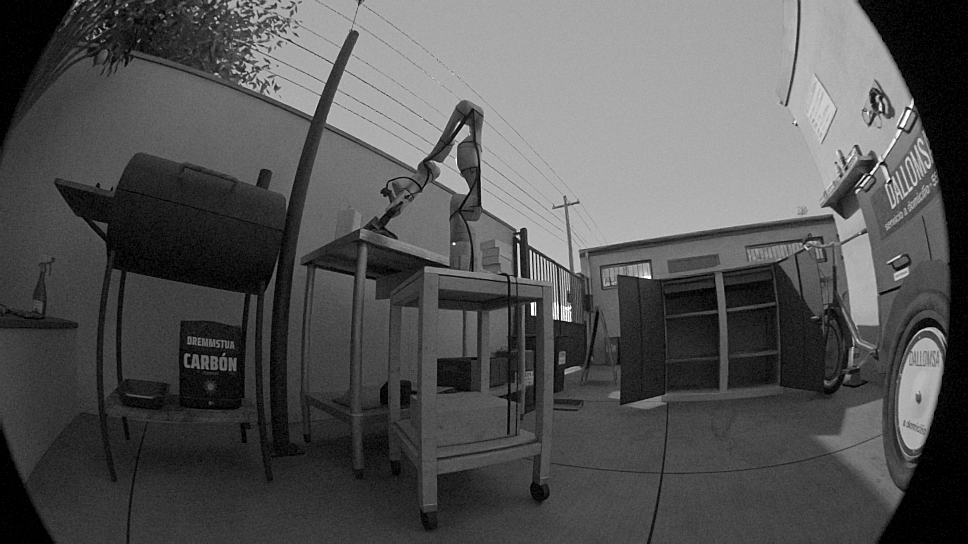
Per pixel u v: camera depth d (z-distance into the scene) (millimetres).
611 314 6011
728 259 4514
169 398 658
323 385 1612
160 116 829
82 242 530
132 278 792
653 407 1753
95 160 532
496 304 1090
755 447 697
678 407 1623
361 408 927
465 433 760
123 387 470
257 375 777
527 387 2207
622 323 1878
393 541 533
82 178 478
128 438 503
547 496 735
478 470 1017
